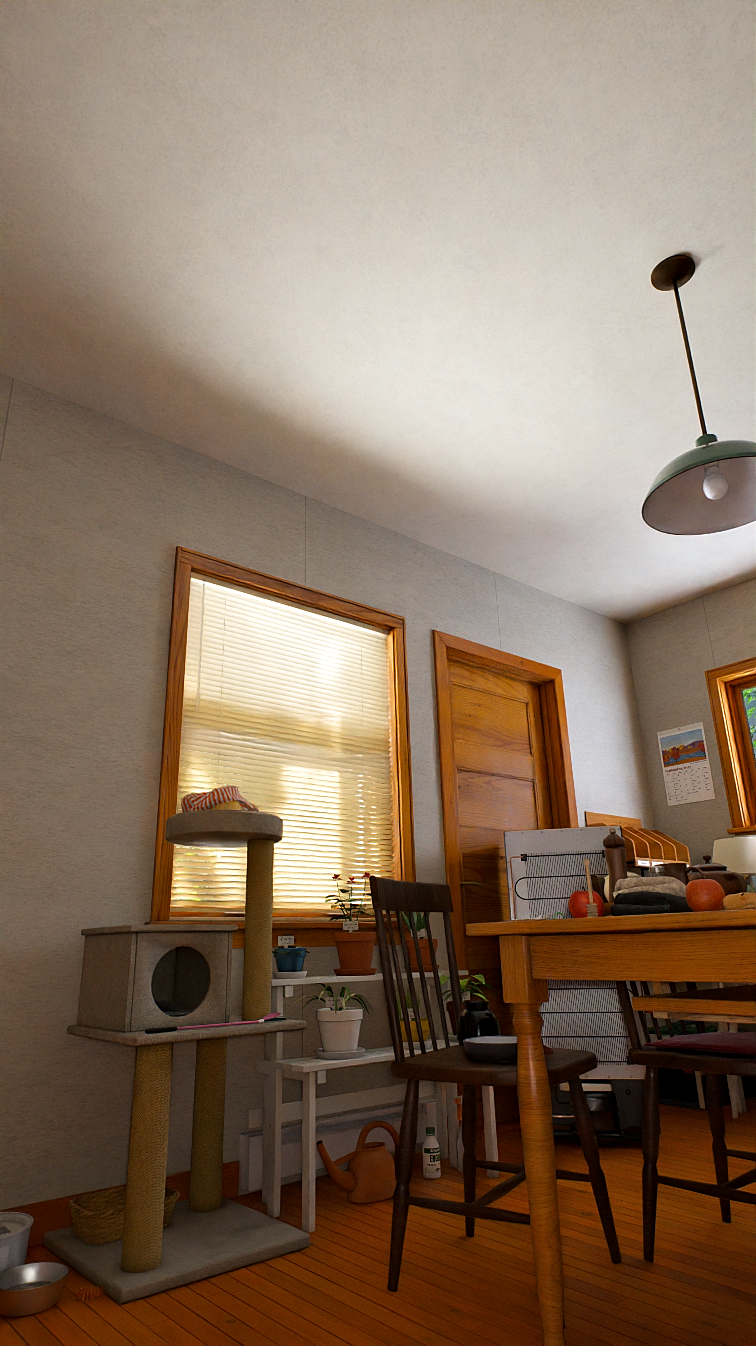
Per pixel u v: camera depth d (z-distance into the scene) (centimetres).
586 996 303.4
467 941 341.4
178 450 304.7
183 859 263.9
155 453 297.3
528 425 299.0
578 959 149.7
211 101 182.3
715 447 193.0
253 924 225.6
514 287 236.0
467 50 173.2
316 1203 231.4
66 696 249.3
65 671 251.4
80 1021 217.3
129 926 203.0
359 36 170.1
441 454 315.4
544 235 218.9
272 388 276.0
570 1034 300.5
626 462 323.6
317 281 232.2
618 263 228.6
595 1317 156.9
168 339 252.8
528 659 410.7
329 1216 219.9
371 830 318.2
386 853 320.3
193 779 274.3
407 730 339.5
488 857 364.6
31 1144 209.5
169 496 296.0
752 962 125.3
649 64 176.9
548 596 442.2
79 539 267.3
